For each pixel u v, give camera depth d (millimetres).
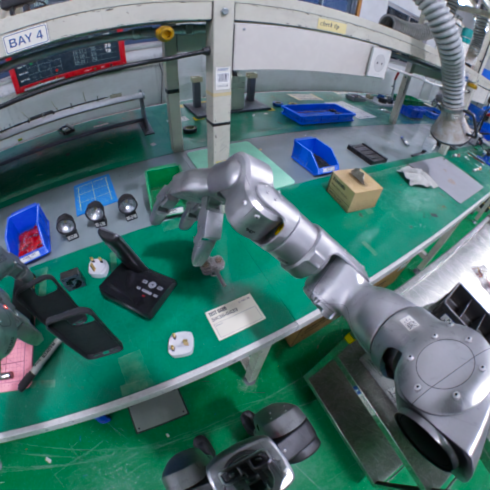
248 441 361
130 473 760
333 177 729
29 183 756
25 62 344
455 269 585
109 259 550
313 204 728
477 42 881
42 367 363
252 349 436
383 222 697
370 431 804
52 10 210
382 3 2789
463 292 472
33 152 860
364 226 678
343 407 881
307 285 298
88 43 393
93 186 740
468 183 961
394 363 173
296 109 1273
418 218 727
